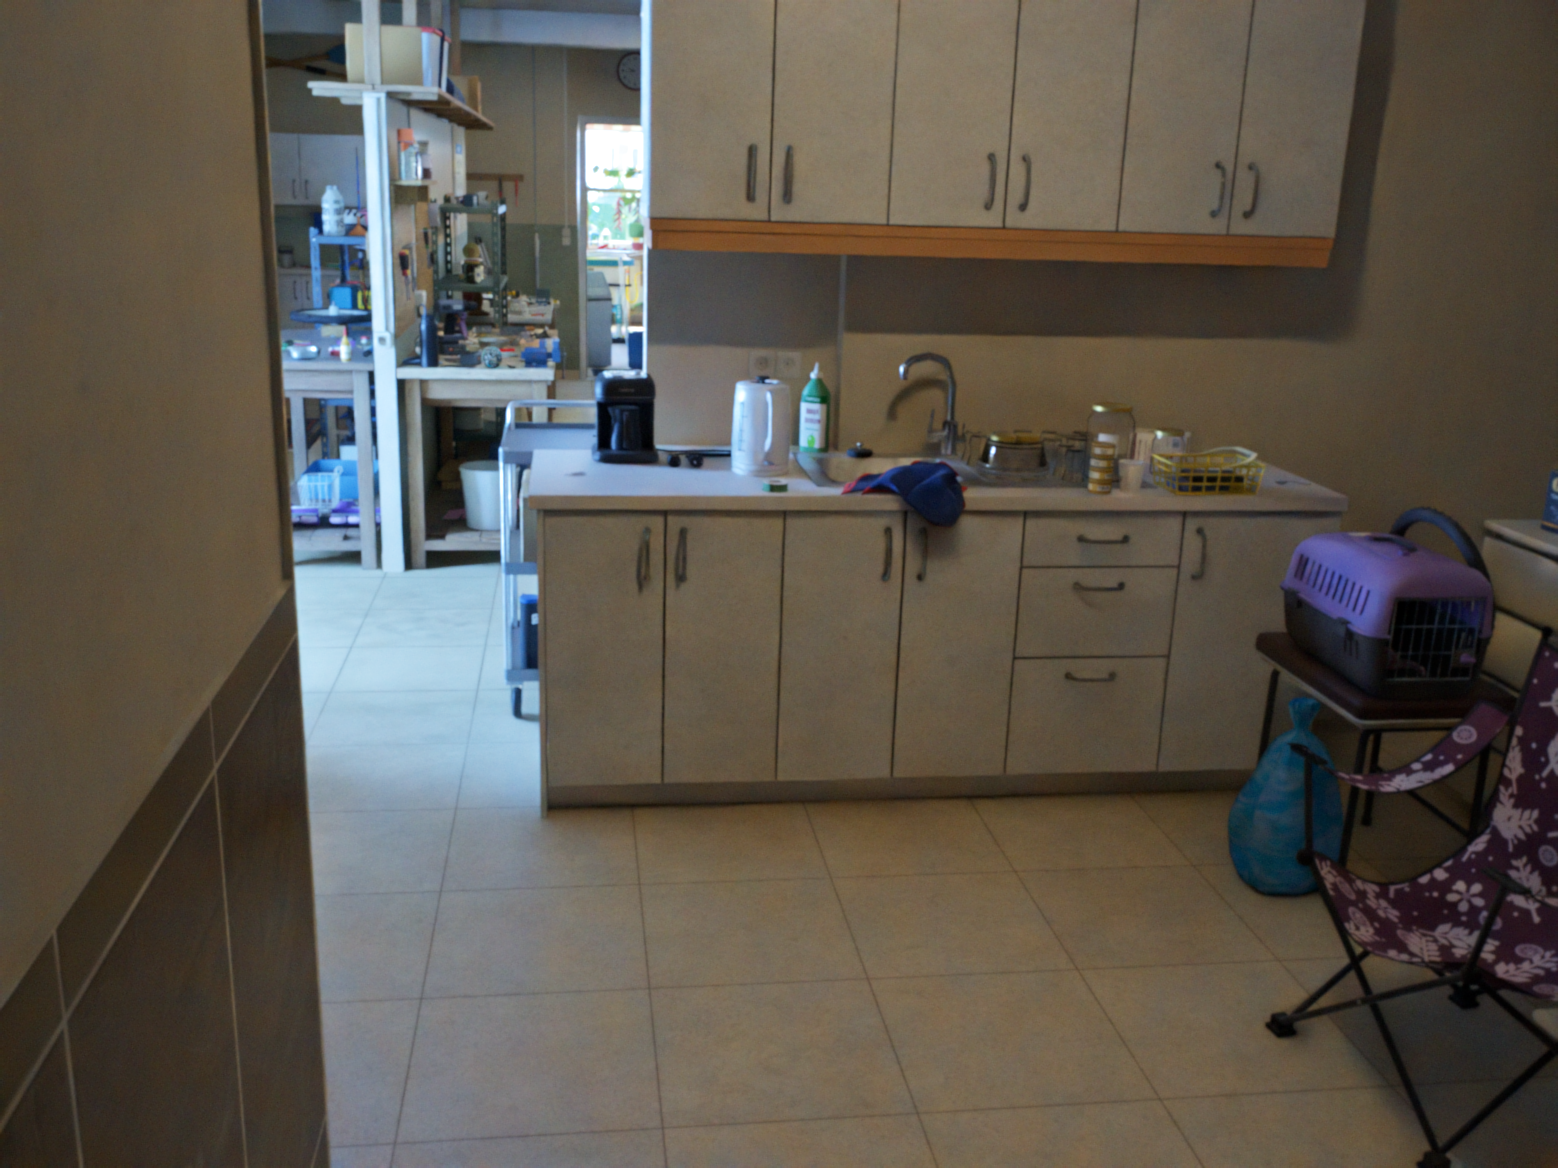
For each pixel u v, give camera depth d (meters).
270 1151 0.939
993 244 3.917
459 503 6.932
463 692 4.856
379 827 3.841
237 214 0.889
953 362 4.369
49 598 0.566
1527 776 2.960
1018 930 3.419
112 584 0.644
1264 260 4.033
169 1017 0.708
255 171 0.940
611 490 3.744
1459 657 3.378
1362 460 4.639
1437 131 4.378
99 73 0.630
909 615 3.910
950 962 3.267
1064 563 3.930
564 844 3.779
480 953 3.239
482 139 11.715
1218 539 3.972
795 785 4.078
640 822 3.923
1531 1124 2.760
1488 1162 2.647
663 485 3.826
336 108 11.504
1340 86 3.918
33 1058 0.531
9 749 0.525
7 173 0.527
